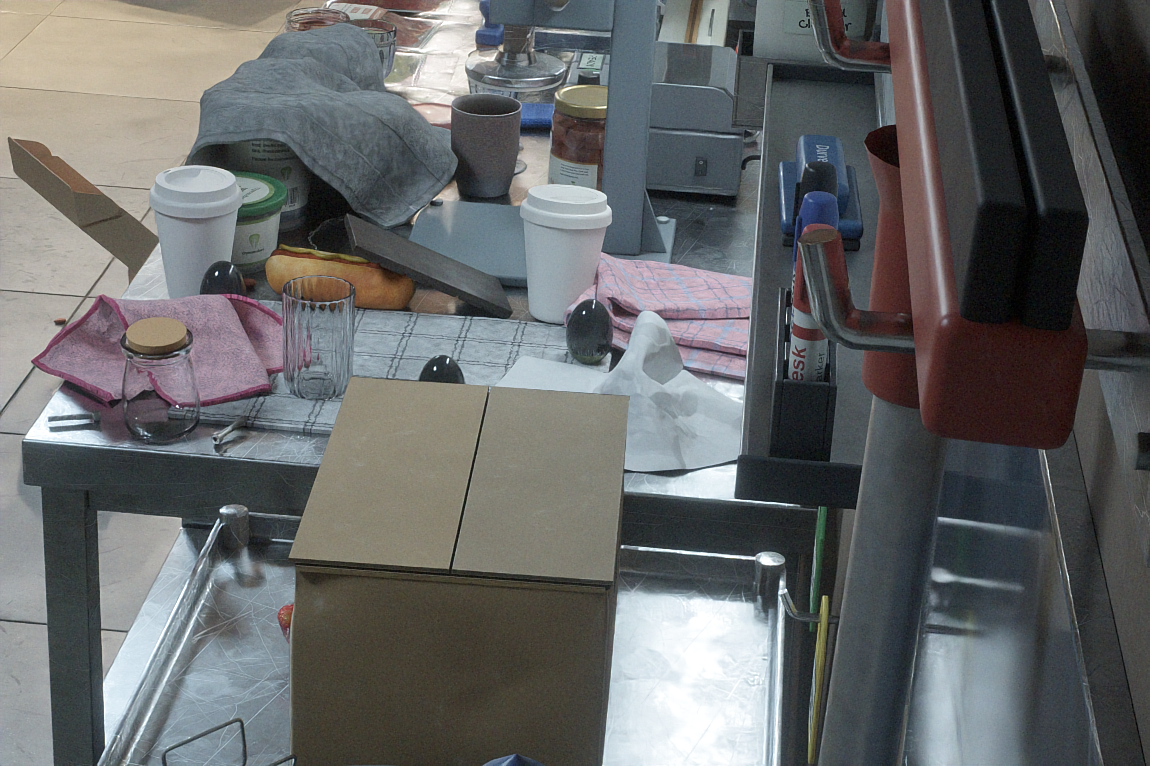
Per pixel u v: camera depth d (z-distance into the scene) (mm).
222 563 2023
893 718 723
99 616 2265
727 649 1938
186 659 1883
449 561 1632
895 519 693
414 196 2681
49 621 2233
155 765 1750
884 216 661
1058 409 490
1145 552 517
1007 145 508
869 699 718
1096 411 703
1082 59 716
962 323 485
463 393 1876
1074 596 650
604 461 1782
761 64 1860
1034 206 484
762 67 1861
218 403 2221
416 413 1840
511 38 2508
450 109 3001
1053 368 486
